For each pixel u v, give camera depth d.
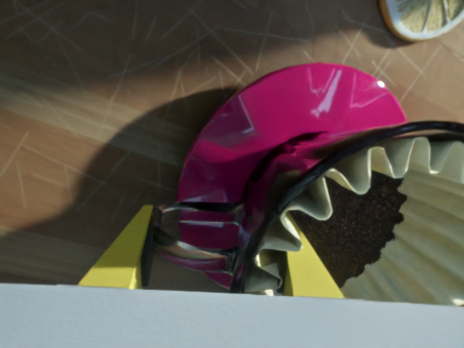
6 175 0.207
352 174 0.174
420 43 0.237
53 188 0.216
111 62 0.198
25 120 0.199
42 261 0.232
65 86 0.197
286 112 0.217
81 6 0.185
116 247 0.169
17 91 0.193
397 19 0.223
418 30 0.230
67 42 0.190
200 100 0.217
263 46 0.214
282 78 0.211
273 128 0.218
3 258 0.225
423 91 0.251
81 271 0.241
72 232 0.229
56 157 0.210
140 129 0.215
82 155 0.213
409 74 0.243
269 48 0.215
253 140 0.218
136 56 0.200
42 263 0.233
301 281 0.159
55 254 0.232
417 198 0.216
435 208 0.220
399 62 0.238
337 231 0.223
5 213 0.215
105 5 0.187
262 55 0.216
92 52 0.194
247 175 0.224
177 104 0.215
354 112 0.227
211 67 0.211
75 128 0.206
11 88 0.191
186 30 0.201
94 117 0.207
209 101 0.219
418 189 0.216
